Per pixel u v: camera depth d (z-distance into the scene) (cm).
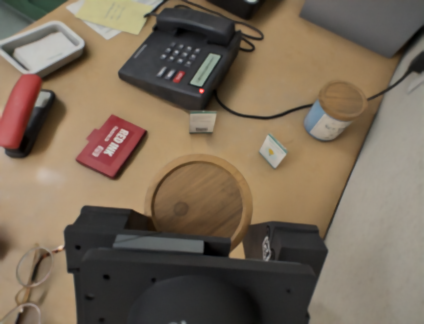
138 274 12.2
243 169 53.8
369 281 31.1
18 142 47.2
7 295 41.3
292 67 66.8
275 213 50.7
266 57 67.2
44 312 40.7
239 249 47.3
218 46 59.3
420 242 27.3
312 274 12.5
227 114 59.0
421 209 29.9
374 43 70.4
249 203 22.5
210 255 13.9
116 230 13.5
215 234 22.3
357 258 36.1
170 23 60.0
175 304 11.1
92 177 49.8
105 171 49.1
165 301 11.3
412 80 53.7
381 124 56.9
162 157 53.0
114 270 12.1
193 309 10.8
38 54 58.0
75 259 13.8
